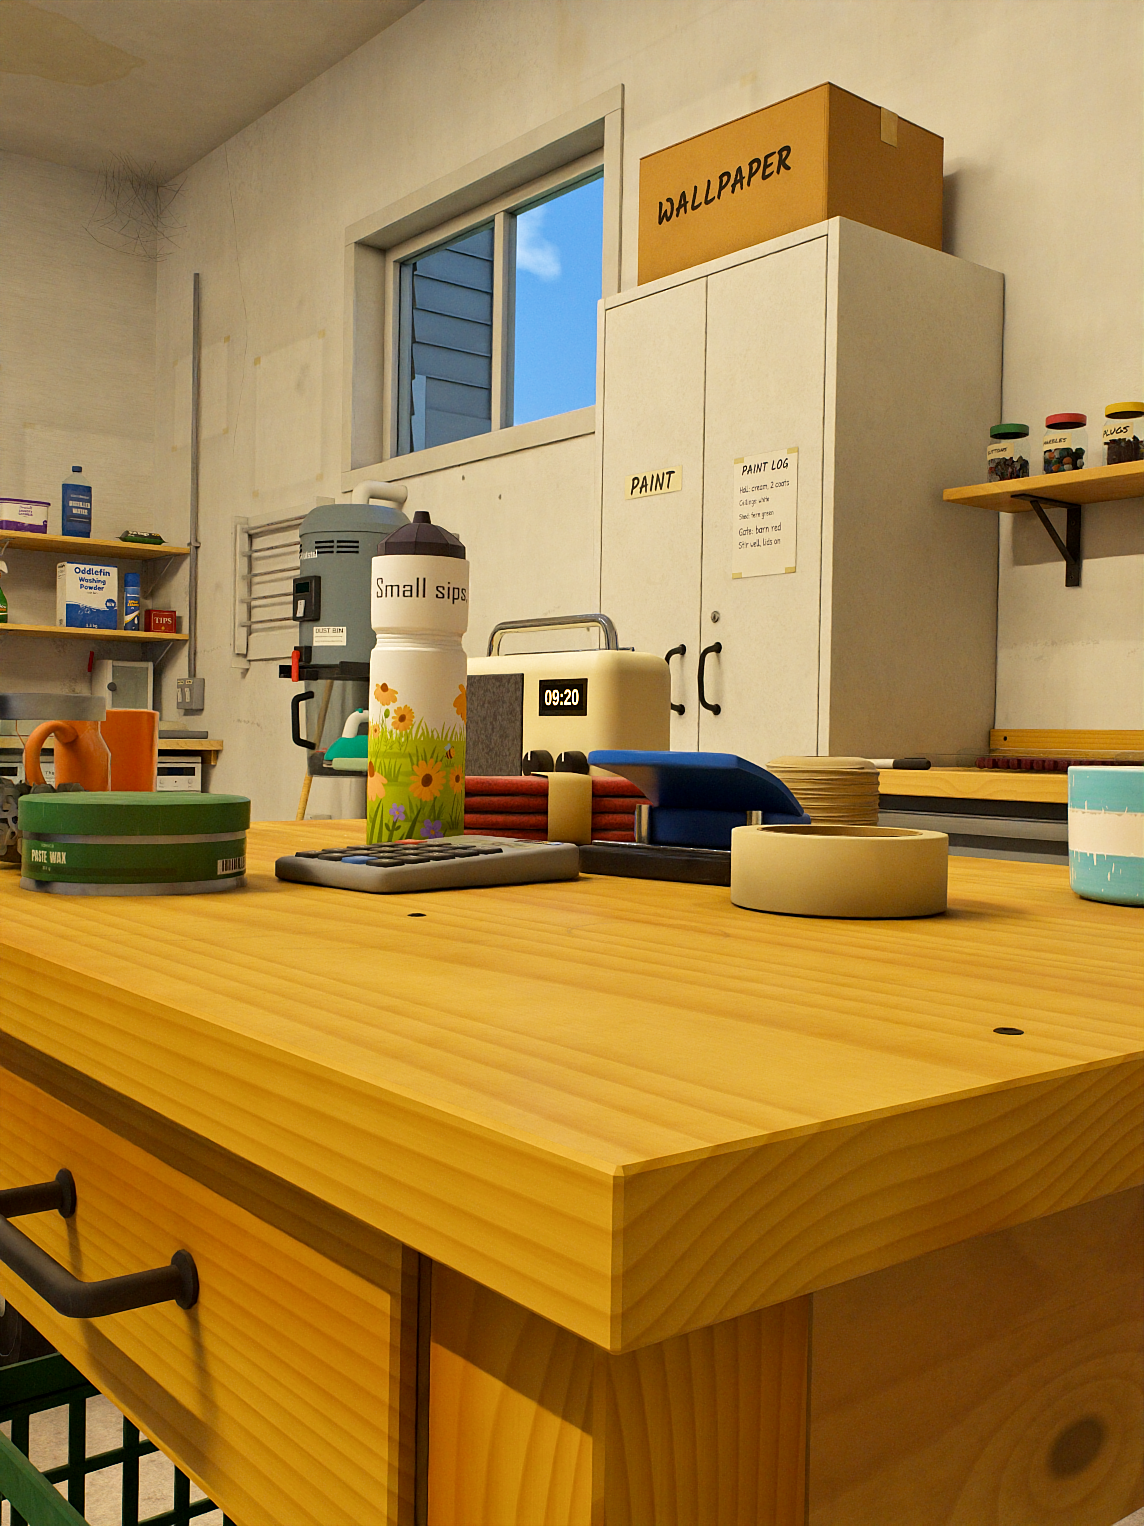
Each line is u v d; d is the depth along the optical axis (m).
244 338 5.101
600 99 3.558
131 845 0.708
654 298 2.737
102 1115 0.535
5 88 4.824
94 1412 2.012
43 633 5.242
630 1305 0.276
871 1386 0.385
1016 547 2.644
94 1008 0.482
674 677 2.688
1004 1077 0.354
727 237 2.642
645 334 2.756
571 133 3.652
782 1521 0.362
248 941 0.562
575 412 3.629
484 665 1.344
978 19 2.714
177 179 5.555
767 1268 0.299
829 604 2.395
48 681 5.480
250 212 5.069
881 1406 0.388
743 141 2.614
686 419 2.666
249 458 5.066
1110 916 0.695
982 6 2.707
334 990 0.458
